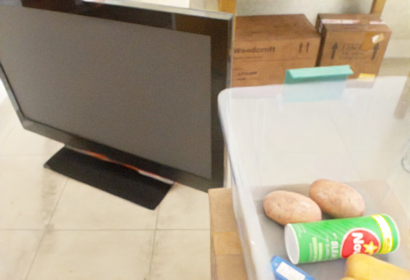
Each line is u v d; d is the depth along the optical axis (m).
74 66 1.133
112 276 1.057
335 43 1.670
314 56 1.638
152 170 1.291
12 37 1.190
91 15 0.952
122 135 1.251
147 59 0.967
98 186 1.326
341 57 1.715
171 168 1.227
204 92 0.945
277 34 1.620
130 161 1.322
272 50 1.616
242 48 1.609
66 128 1.399
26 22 1.106
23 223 1.227
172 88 0.992
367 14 1.779
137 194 1.283
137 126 1.178
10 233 1.195
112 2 0.903
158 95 1.036
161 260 1.092
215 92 0.919
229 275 0.576
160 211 1.243
